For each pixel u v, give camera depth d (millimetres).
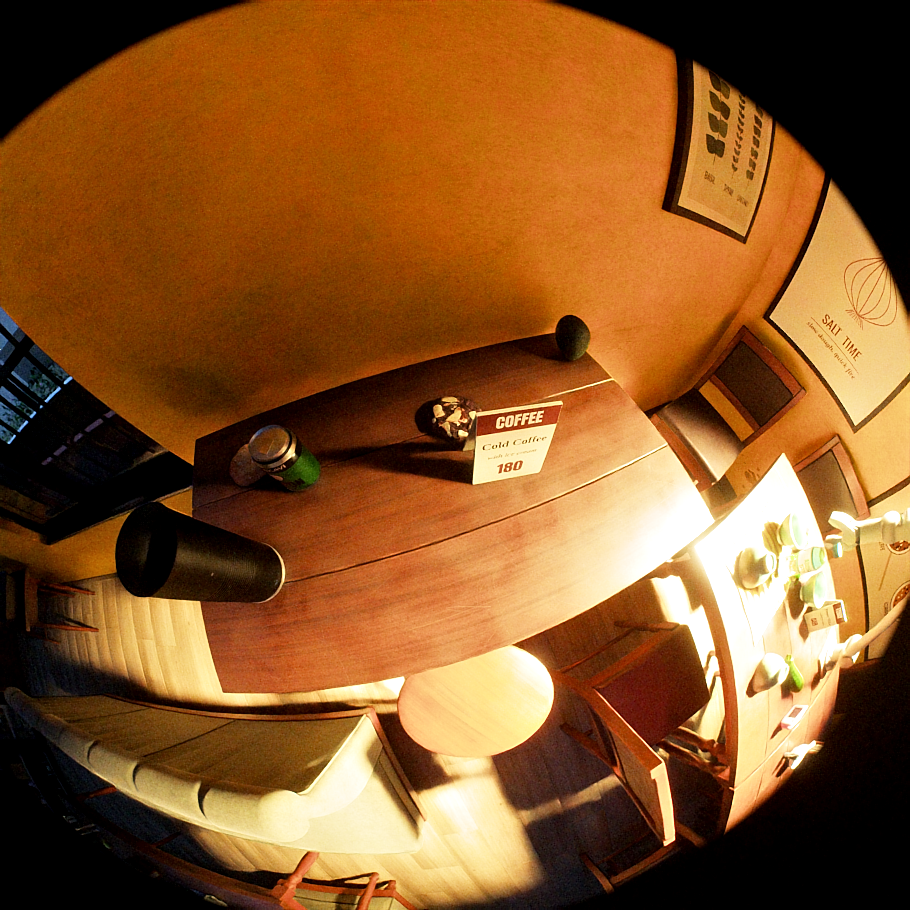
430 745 373
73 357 269
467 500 388
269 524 407
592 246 373
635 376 891
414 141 190
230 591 262
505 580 327
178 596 202
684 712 330
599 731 423
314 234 290
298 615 334
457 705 423
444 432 432
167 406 453
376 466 433
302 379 525
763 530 346
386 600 335
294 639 317
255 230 257
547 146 191
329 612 334
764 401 584
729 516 397
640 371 866
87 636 1035
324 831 271
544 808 405
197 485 462
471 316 497
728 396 766
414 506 394
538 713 379
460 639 298
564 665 856
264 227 258
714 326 689
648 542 312
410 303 441
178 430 517
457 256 374
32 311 162
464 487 398
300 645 312
